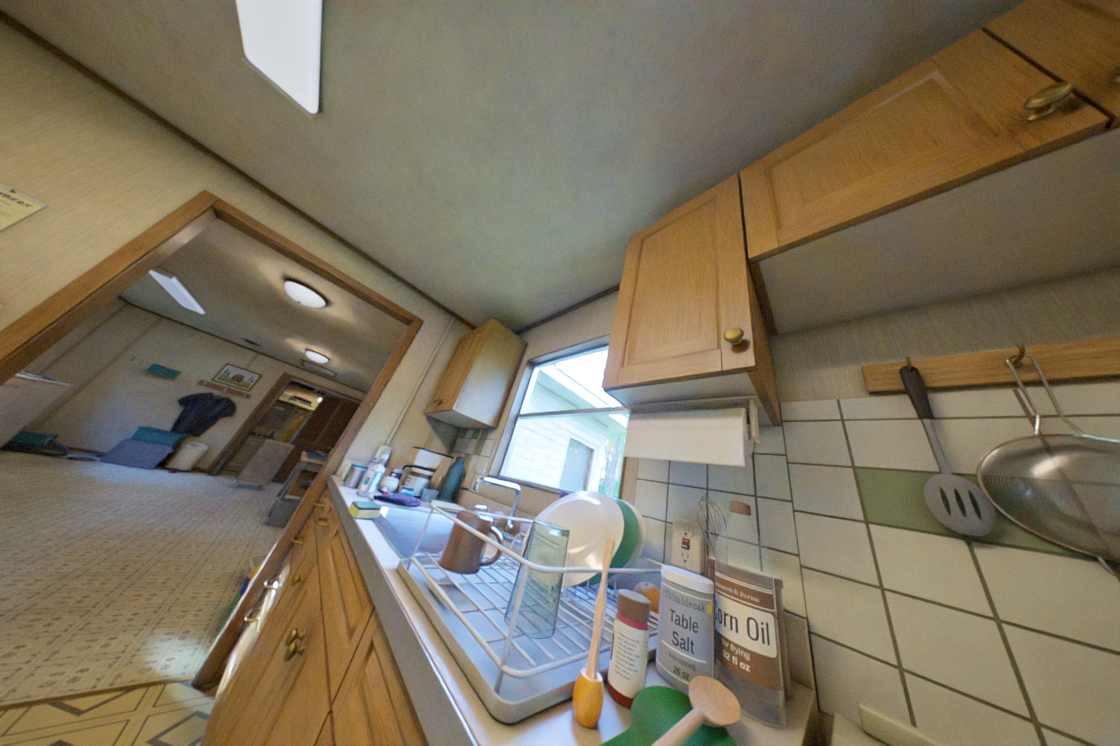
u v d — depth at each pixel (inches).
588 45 28.67
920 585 17.29
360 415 63.42
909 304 23.61
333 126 42.41
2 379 37.21
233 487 159.68
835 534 20.75
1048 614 14.35
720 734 10.67
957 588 16.40
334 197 54.91
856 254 20.98
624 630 12.71
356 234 63.11
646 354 26.73
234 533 100.18
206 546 85.87
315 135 44.38
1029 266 18.97
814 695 17.27
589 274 57.09
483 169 42.83
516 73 31.95
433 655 11.57
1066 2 16.33
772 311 27.85
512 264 59.81
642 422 27.46
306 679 21.05
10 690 36.23
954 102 18.27
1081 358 16.89
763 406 23.66
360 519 29.50
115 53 40.46
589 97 32.31
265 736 20.82
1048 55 15.70
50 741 32.38
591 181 40.62
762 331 25.31
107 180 43.65
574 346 59.22
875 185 19.25
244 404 192.77
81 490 102.07
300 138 45.45
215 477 171.26
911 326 23.39
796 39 25.29
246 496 148.96
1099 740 12.40
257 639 37.51
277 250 59.31
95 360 154.45
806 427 25.00
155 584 63.13
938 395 20.46
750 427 21.75
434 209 51.76
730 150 33.58
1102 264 17.89
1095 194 15.16
